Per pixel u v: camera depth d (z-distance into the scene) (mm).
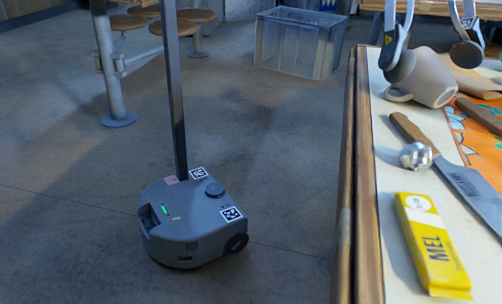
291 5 4231
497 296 279
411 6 386
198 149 1798
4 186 1510
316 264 1216
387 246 319
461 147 464
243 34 3622
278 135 1939
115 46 2062
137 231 1318
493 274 296
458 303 272
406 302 272
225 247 1191
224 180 1591
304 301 1096
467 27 424
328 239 1313
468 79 626
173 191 1272
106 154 1735
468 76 647
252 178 1610
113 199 1462
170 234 1100
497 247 322
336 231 370
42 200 1444
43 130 1908
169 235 1096
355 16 4476
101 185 1536
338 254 324
